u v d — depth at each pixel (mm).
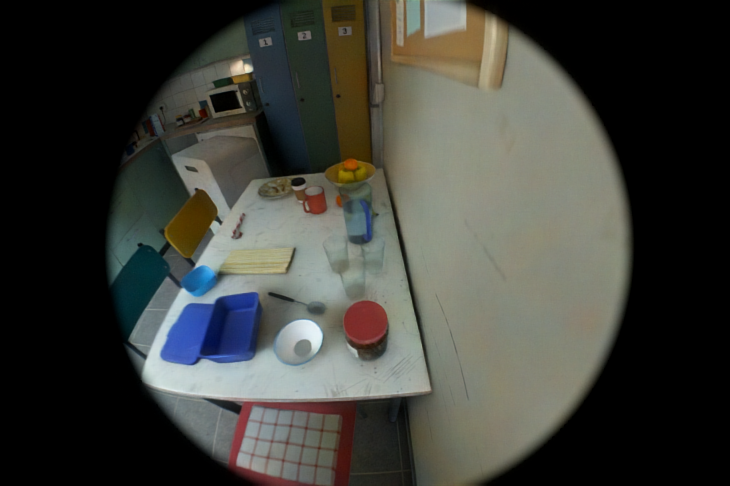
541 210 148
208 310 628
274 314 624
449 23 220
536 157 147
